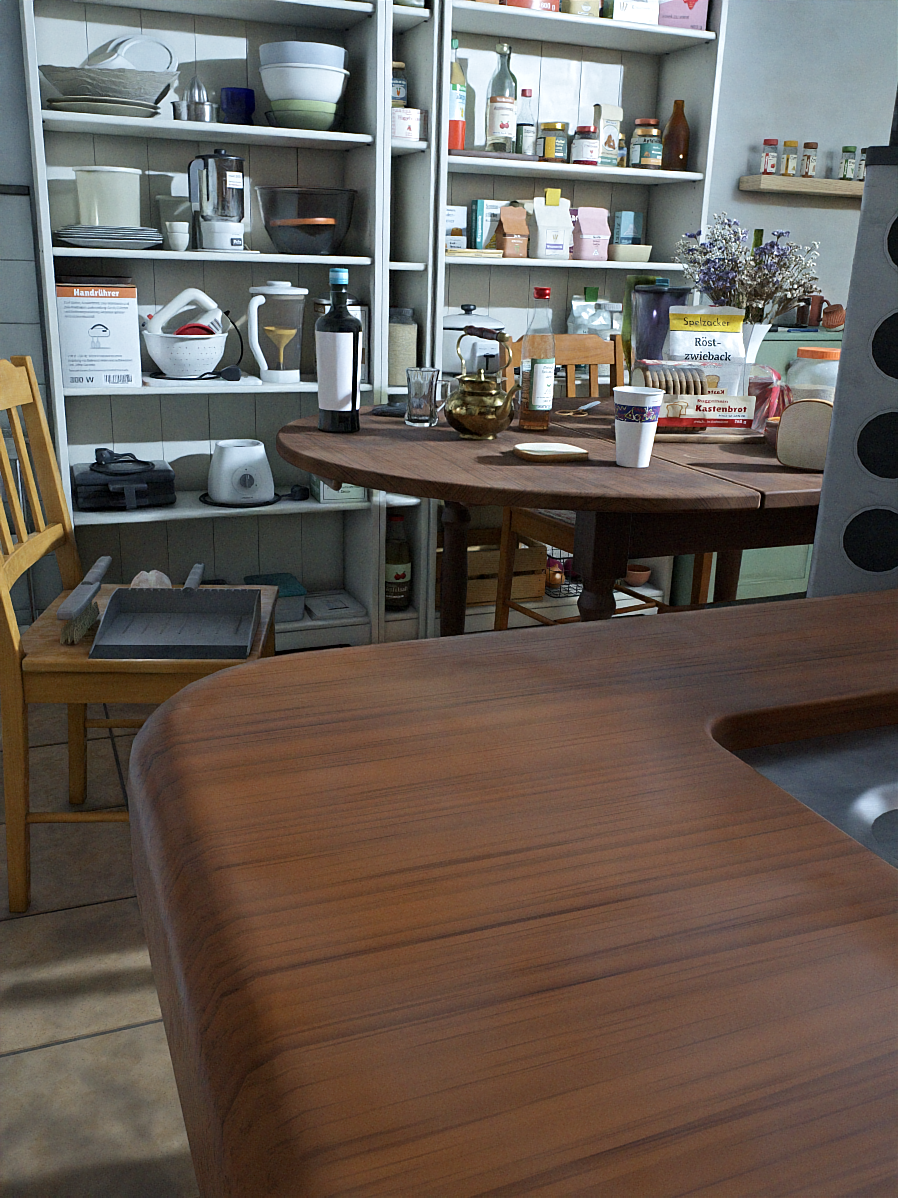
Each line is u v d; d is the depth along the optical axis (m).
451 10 2.564
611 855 0.261
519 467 1.658
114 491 2.634
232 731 0.321
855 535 1.041
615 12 2.766
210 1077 0.197
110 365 2.539
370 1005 0.206
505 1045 0.197
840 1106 0.185
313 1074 0.188
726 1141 0.177
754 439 1.945
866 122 3.446
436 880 0.248
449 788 0.291
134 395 2.827
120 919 1.763
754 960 0.223
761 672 0.382
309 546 3.135
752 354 2.148
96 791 2.173
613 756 0.313
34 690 1.657
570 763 0.308
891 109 3.466
